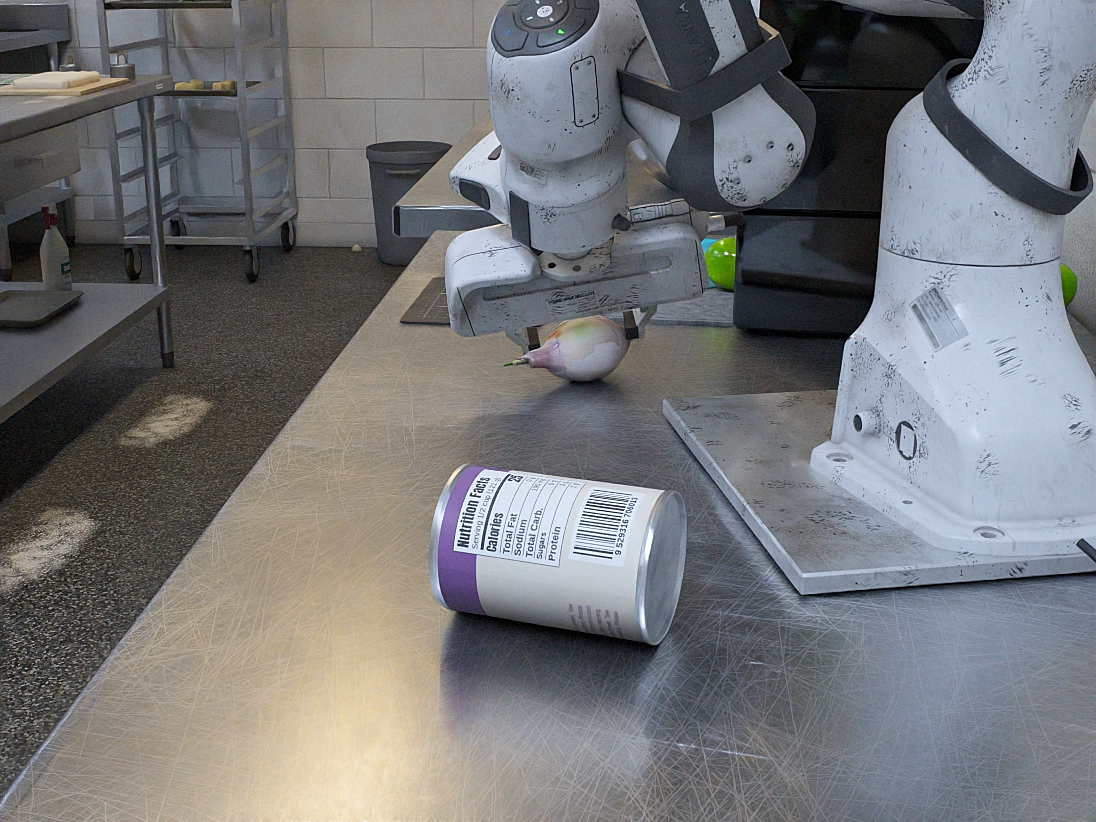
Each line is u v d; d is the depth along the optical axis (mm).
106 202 5922
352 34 5624
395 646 707
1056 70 776
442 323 1293
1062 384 804
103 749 615
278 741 623
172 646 706
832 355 1200
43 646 2569
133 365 4268
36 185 3201
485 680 675
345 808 574
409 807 575
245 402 3927
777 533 804
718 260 1374
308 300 5032
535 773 599
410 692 664
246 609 745
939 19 1142
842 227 1210
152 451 3552
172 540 3026
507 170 966
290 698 658
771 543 800
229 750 615
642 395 1095
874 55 1159
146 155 4032
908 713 645
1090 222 1339
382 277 5372
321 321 4756
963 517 796
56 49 5651
